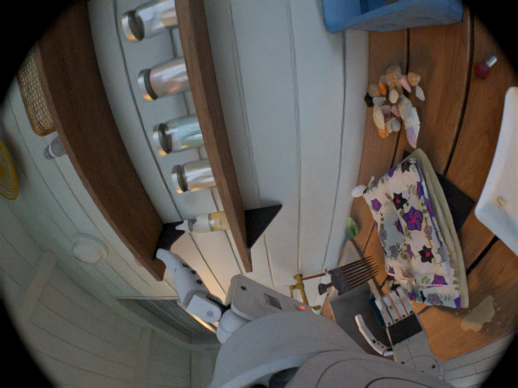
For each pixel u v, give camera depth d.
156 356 1.377
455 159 0.223
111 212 0.359
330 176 0.600
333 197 0.657
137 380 0.941
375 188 0.456
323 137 0.514
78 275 0.785
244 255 0.485
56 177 0.427
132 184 0.462
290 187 0.606
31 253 0.527
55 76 0.167
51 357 0.398
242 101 0.439
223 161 0.345
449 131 0.222
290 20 0.322
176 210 0.601
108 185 0.358
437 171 0.272
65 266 0.726
